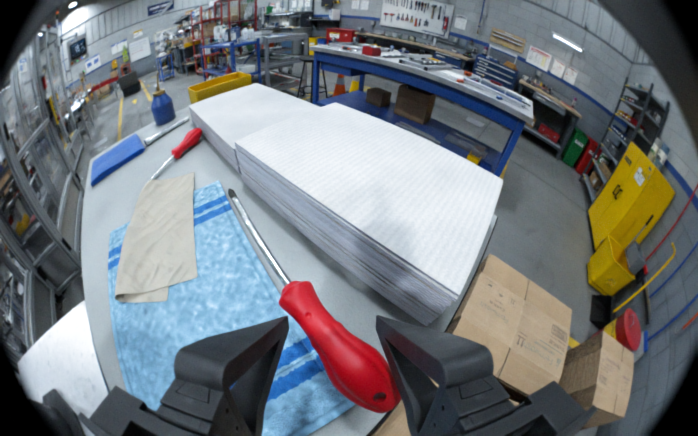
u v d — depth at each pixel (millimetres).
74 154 1560
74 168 1494
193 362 51
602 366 326
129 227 246
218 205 314
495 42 2978
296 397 159
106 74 4416
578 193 2187
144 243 237
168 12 5090
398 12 3778
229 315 206
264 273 249
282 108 461
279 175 260
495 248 1431
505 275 693
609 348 365
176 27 5298
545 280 1239
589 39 1650
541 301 610
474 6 2799
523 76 2959
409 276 195
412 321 227
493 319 575
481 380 54
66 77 2035
